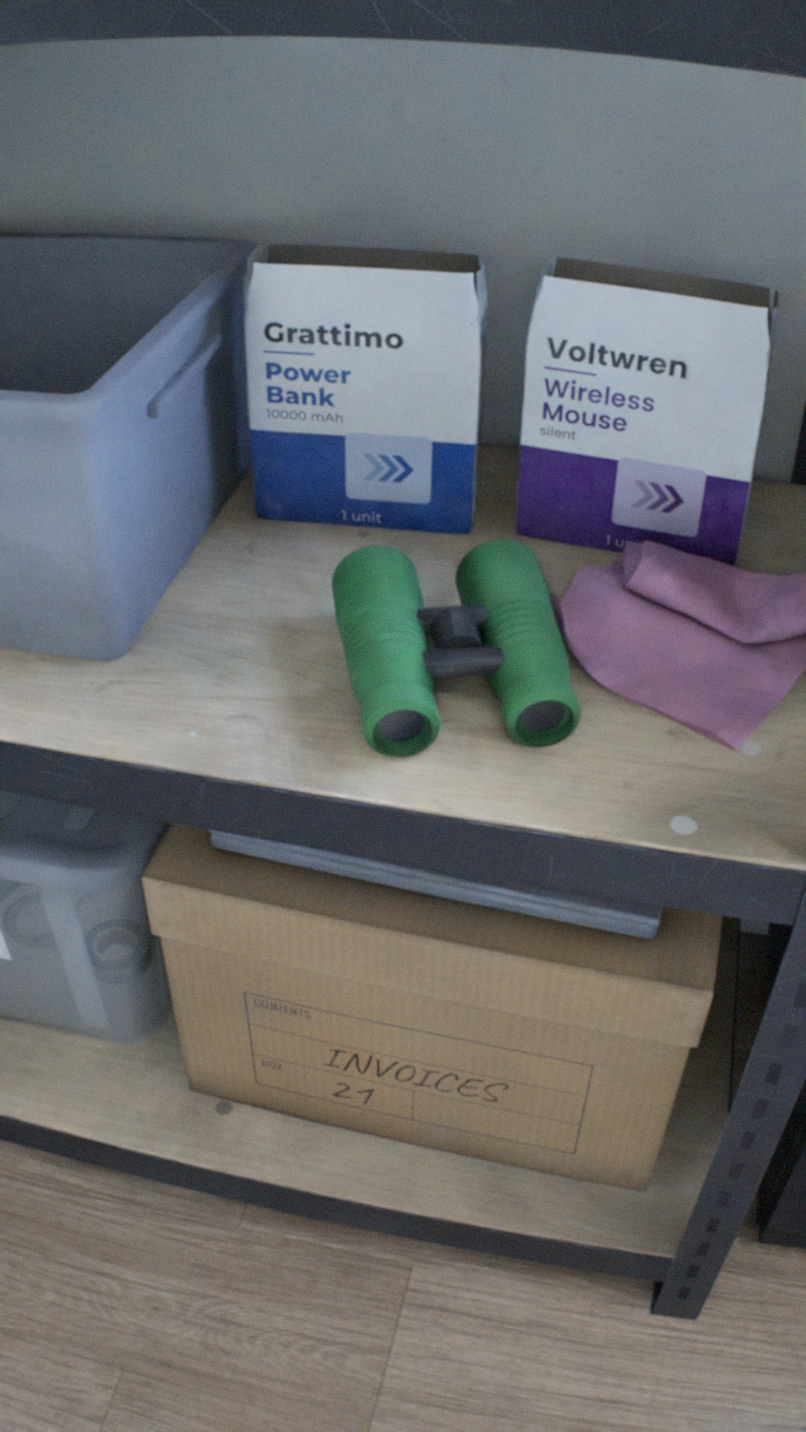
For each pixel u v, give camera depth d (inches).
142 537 30.08
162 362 29.41
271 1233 39.73
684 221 34.88
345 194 36.61
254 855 33.81
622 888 26.16
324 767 27.10
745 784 26.87
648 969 31.08
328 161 36.06
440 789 26.61
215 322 32.61
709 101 32.53
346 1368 35.89
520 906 32.19
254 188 37.05
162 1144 38.01
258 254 32.30
